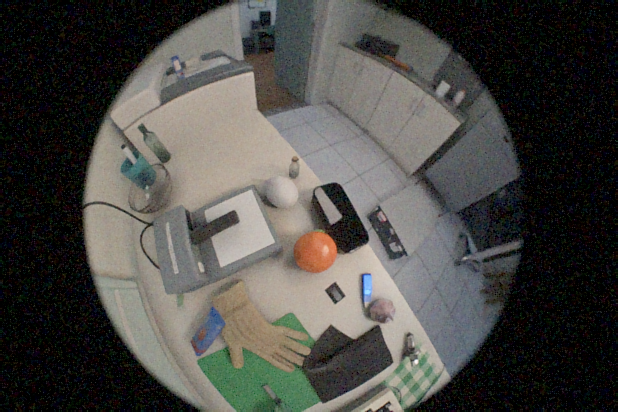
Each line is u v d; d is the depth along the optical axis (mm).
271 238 270
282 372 206
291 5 796
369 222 1230
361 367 215
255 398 170
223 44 674
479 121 588
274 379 197
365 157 1526
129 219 277
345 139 1600
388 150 1571
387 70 953
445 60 639
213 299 238
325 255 241
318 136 1563
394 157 1549
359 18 826
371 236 1184
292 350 229
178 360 177
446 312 953
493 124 498
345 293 288
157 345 152
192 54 604
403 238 964
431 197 1459
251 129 438
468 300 1003
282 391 186
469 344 781
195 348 180
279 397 178
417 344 242
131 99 215
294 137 1515
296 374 207
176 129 415
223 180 356
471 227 1402
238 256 250
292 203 312
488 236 1359
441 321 917
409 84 886
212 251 248
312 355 222
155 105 290
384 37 976
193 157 376
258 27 2467
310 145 1491
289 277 290
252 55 2921
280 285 282
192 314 230
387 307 245
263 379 194
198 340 187
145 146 363
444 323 908
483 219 1521
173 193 326
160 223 213
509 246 649
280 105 1757
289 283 286
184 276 189
